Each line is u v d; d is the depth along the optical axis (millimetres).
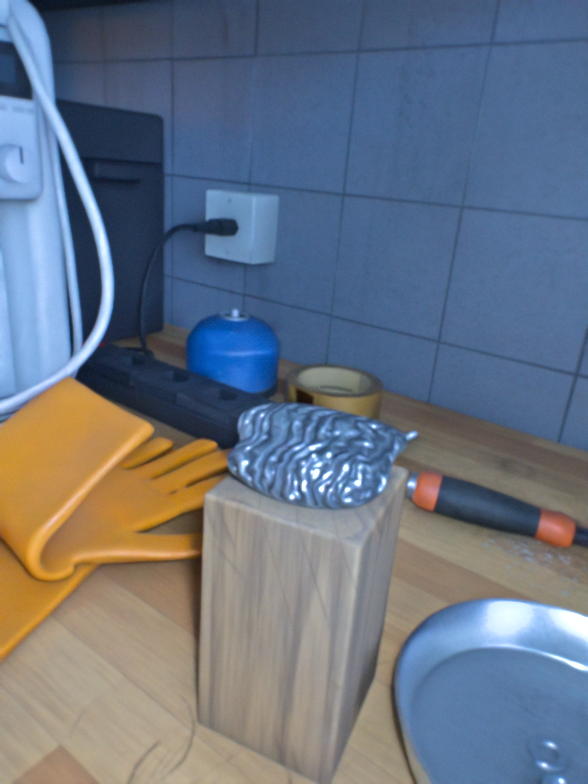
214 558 249
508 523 445
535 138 588
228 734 277
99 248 411
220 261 876
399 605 373
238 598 250
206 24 791
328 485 229
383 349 746
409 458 567
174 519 442
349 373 650
